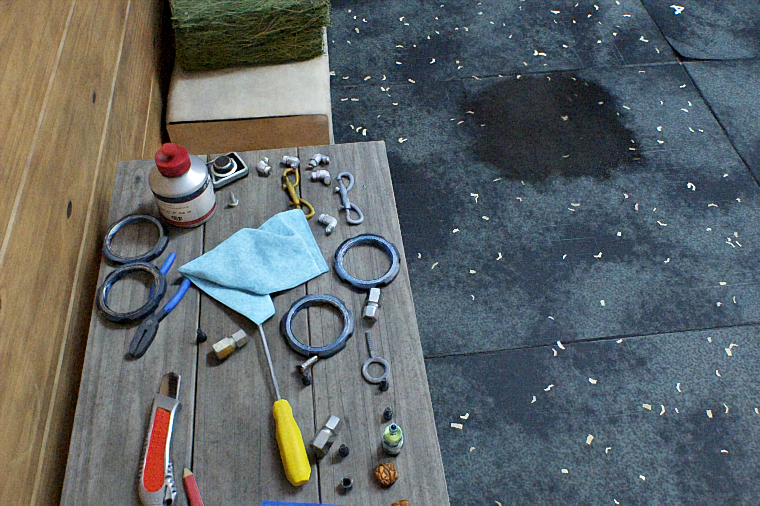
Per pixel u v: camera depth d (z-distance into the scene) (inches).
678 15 104.47
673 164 84.43
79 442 30.90
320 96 60.46
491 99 91.99
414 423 31.51
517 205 80.13
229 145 61.48
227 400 32.20
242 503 29.23
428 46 99.39
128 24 53.59
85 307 38.64
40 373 32.09
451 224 78.28
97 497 29.37
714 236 77.29
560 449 61.74
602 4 106.28
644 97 92.39
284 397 32.30
